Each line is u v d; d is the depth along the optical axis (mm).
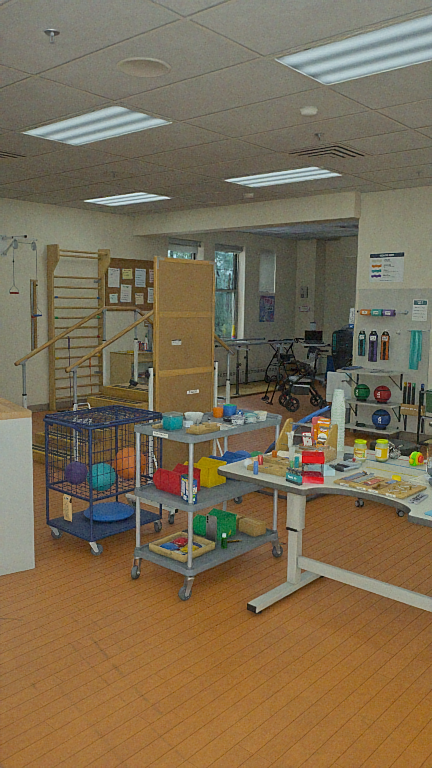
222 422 3740
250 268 12260
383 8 2856
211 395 5009
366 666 2783
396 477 2951
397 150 5475
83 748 2246
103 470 3911
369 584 3167
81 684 2621
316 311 13290
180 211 9302
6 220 8370
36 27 3112
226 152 5642
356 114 4440
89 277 9324
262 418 3803
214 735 2324
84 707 2473
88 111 4449
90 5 2872
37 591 3451
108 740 2289
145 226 9806
